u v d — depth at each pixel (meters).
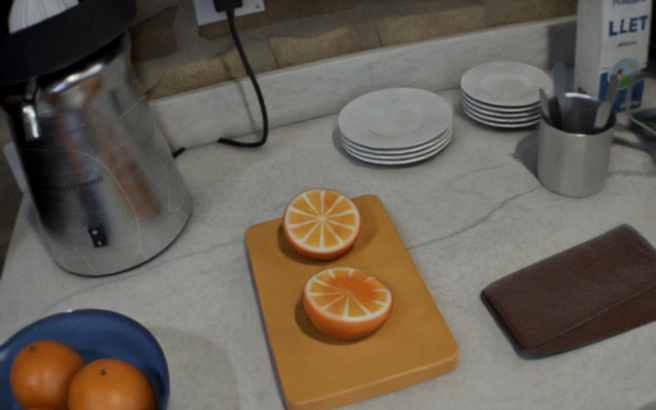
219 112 0.820
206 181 0.774
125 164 0.605
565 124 0.676
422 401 0.485
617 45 0.712
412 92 0.810
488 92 0.787
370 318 0.487
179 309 0.603
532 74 0.799
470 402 0.477
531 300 0.529
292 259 0.609
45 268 0.678
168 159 0.676
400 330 0.521
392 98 0.808
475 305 0.559
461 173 0.719
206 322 0.585
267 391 0.513
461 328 0.540
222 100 0.811
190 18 0.771
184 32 0.781
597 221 0.622
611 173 0.682
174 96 0.800
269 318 0.551
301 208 0.599
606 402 0.451
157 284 0.636
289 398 0.479
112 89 0.574
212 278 0.633
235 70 0.822
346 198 0.607
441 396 0.486
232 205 0.728
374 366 0.494
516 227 0.634
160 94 0.815
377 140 0.731
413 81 0.858
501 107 0.753
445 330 0.514
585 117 0.678
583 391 0.464
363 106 0.800
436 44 0.831
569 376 0.479
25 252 0.708
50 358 0.454
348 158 0.773
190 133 0.829
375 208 0.654
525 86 0.789
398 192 0.706
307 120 0.859
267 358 0.542
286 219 0.592
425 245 0.632
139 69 0.795
